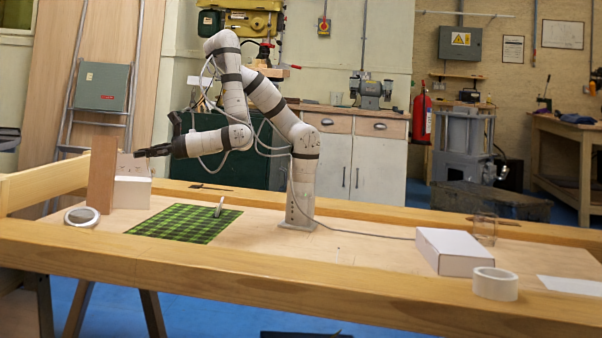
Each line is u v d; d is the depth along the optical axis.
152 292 2.645
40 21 3.962
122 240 1.857
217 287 1.658
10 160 3.971
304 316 3.216
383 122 4.995
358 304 1.580
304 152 2.281
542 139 7.595
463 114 6.161
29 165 3.828
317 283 1.612
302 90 5.564
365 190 4.965
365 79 5.448
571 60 7.628
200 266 1.676
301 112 5.101
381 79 5.468
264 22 3.969
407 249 2.105
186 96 4.207
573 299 1.634
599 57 7.583
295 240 2.113
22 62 4.020
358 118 5.027
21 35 4.038
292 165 2.291
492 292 1.586
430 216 2.479
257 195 2.632
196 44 4.386
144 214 2.309
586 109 7.551
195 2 4.294
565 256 2.163
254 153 3.819
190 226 2.184
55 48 3.920
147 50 3.829
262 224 2.291
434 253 1.901
